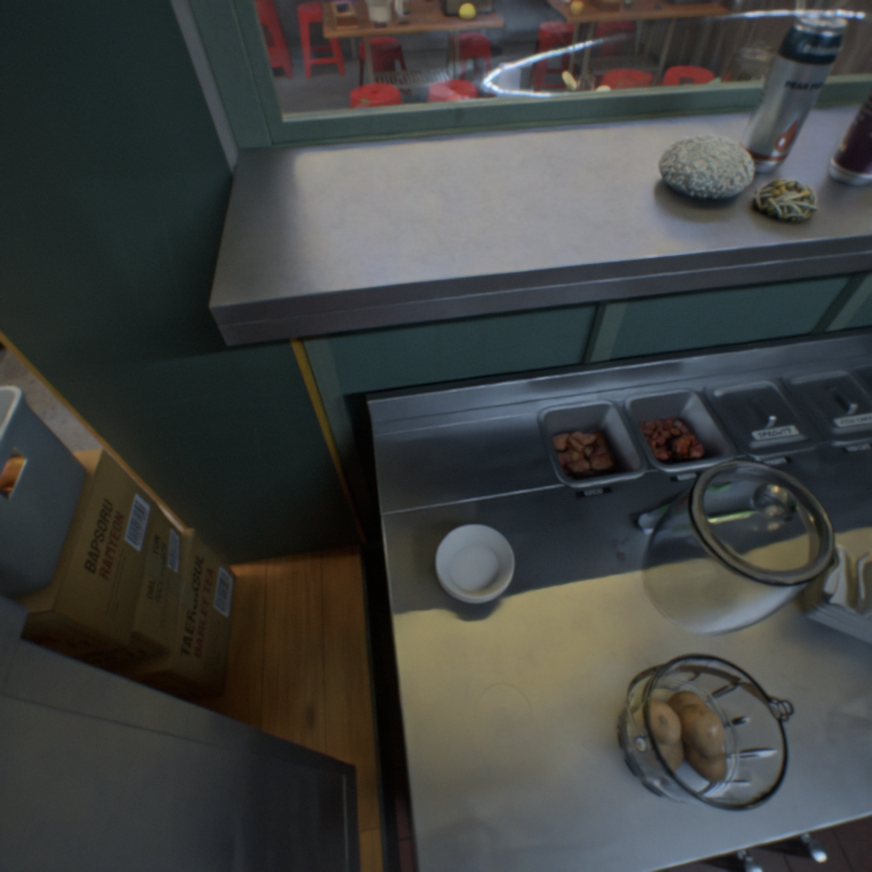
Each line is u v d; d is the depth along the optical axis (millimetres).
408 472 846
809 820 559
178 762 359
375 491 1304
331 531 1335
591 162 562
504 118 622
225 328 434
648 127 619
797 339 950
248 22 505
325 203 511
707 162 485
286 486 1130
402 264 446
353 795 949
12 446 668
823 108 656
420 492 823
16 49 465
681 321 995
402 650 675
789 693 638
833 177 539
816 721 618
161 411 877
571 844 550
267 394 890
